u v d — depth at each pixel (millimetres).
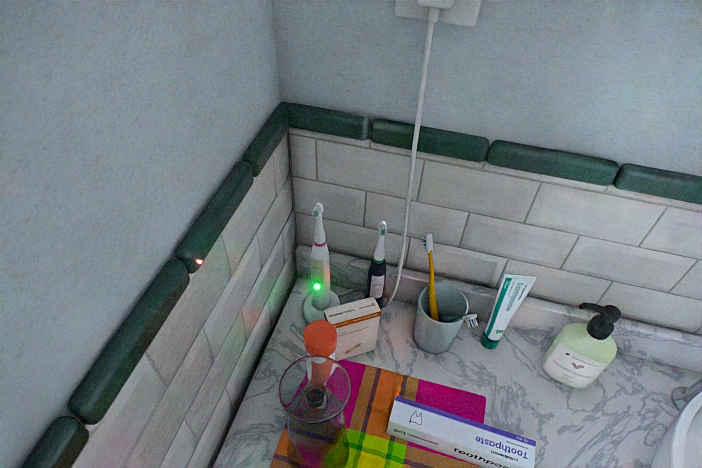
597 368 661
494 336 725
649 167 540
